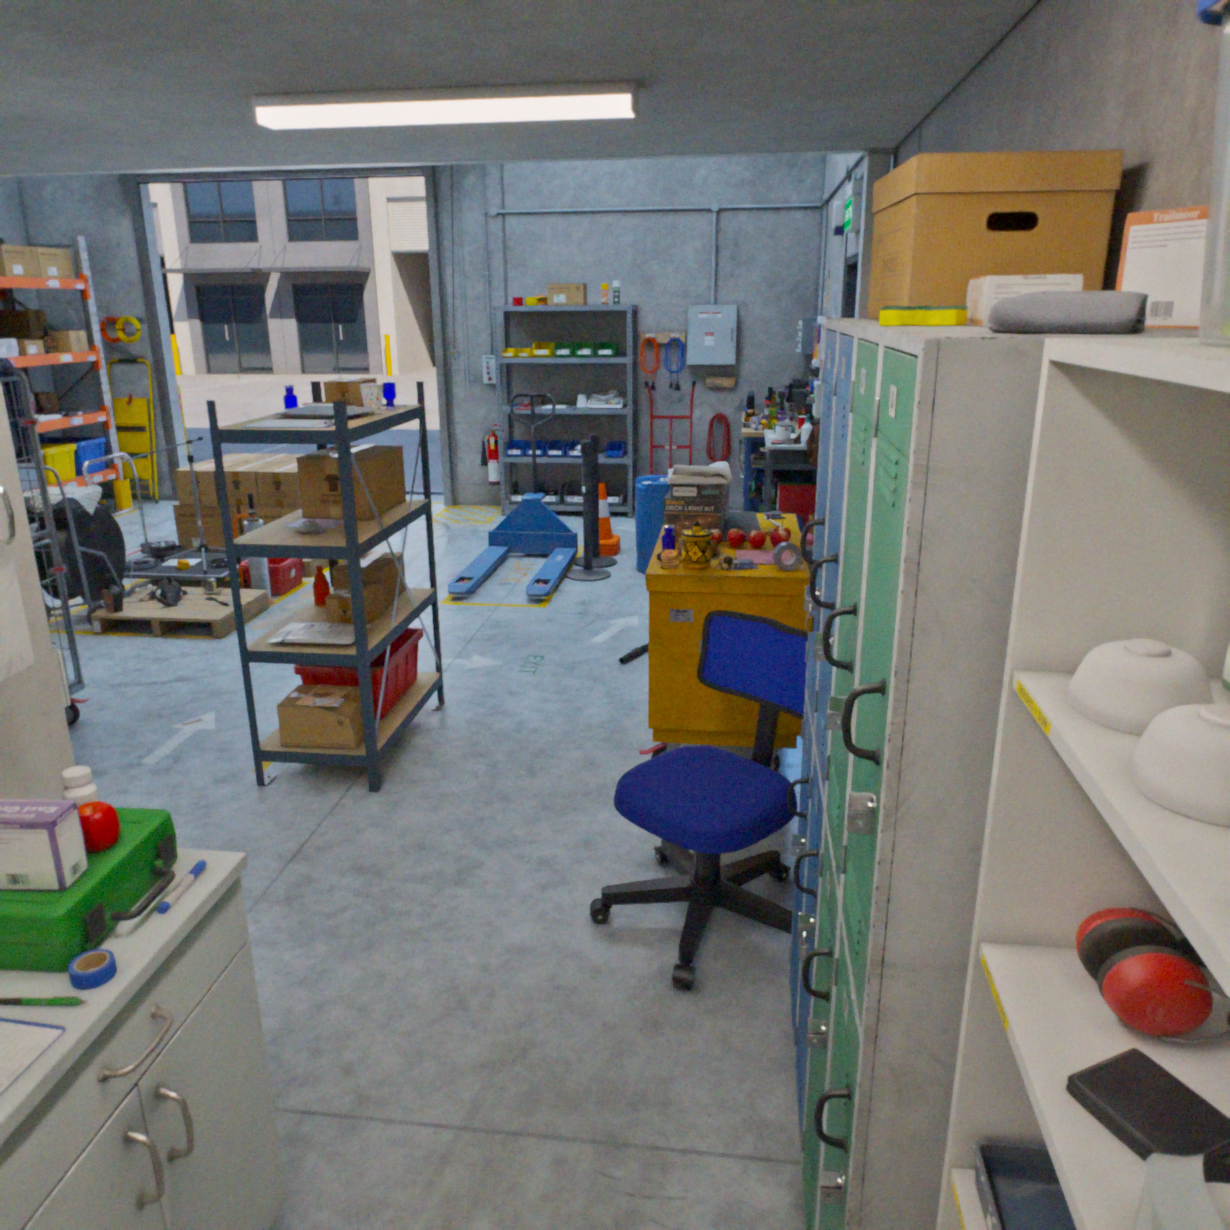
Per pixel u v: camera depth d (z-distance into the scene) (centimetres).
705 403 867.9
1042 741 98.4
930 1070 120.1
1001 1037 109.5
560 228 839.2
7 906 140.7
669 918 300.8
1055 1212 109.4
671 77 280.9
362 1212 204.0
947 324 134.4
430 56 255.0
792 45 247.0
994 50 251.9
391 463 410.8
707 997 266.4
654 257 836.3
